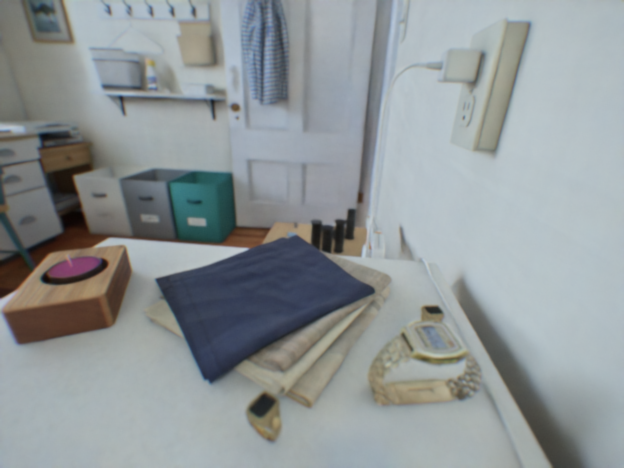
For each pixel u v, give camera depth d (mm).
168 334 246
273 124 2128
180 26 1992
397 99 922
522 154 263
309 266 321
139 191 2077
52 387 198
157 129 2318
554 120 226
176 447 167
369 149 2191
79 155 2287
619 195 169
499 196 296
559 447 199
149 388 200
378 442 174
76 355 223
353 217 1106
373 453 168
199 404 191
